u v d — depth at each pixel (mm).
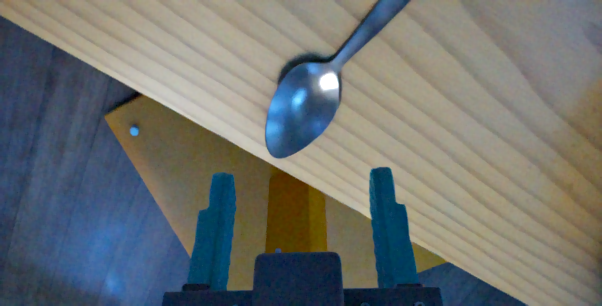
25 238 1455
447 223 438
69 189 1367
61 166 1332
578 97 378
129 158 1312
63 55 1185
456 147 402
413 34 360
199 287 240
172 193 1342
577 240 441
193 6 357
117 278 1515
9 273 1523
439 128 395
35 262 1498
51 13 363
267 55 372
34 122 1273
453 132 396
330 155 410
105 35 369
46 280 1531
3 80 1221
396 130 397
